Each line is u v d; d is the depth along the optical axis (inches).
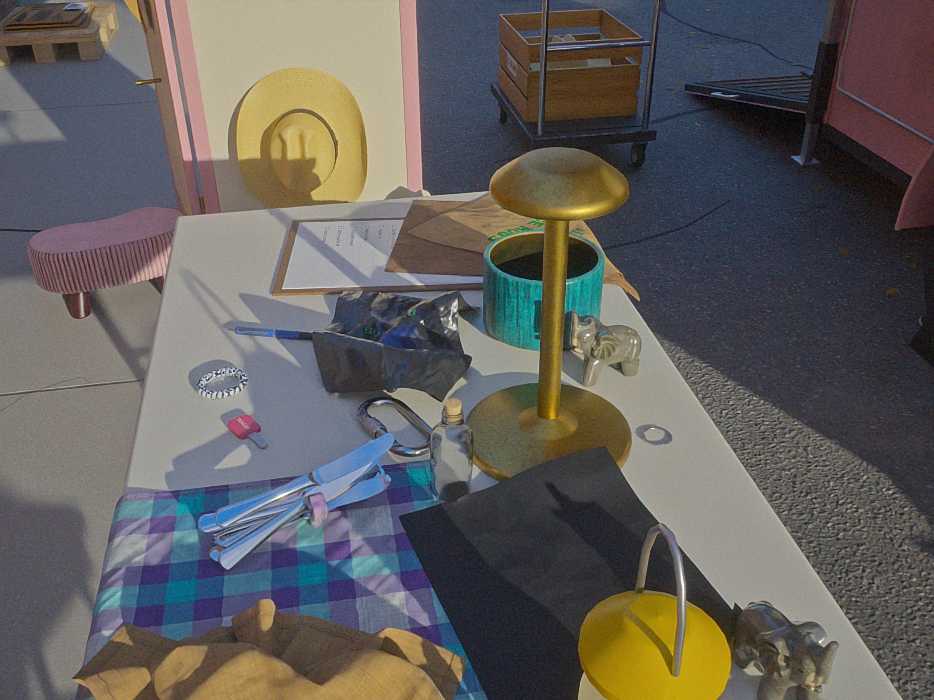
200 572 31.10
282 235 53.47
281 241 52.80
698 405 38.87
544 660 27.84
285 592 30.29
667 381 40.38
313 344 39.56
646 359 41.89
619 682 20.34
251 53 89.85
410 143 95.21
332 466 33.03
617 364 41.04
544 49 126.13
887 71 106.00
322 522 33.08
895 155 107.42
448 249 50.93
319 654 28.07
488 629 28.86
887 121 108.23
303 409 38.97
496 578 30.70
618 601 21.81
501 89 152.33
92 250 99.51
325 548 31.97
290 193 96.64
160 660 26.44
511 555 31.59
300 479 32.55
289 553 31.79
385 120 93.88
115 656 28.01
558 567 31.06
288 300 46.95
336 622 29.21
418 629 28.93
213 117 93.06
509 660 27.87
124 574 30.91
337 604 29.83
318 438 37.27
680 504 33.69
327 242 52.12
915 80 101.35
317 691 24.65
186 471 35.63
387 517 33.25
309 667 26.66
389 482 33.64
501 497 33.93
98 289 102.07
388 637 27.42
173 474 35.49
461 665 27.38
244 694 25.45
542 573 30.82
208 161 95.43
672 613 20.99
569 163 30.42
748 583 30.42
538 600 29.82
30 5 210.96
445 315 42.81
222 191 97.29
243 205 98.22
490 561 31.37
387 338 42.28
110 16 214.10
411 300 46.44
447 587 30.36
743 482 34.67
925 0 98.41
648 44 128.53
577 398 38.33
